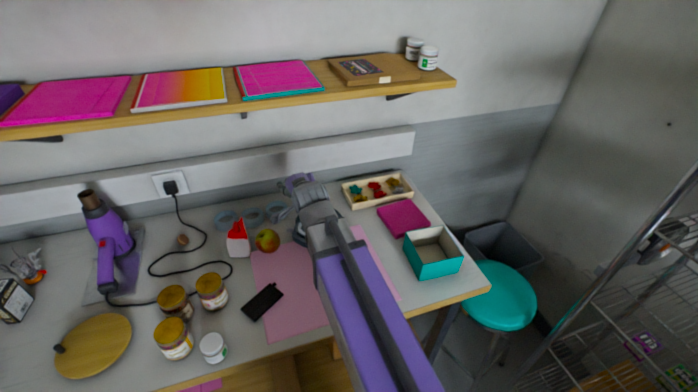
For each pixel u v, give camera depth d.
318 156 1.111
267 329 0.810
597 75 1.251
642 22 1.082
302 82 0.796
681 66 1.008
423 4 0.963
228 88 0.783
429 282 0.931
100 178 0.922
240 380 1.301
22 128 0.617
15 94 0.699
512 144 1.485
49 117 0.633
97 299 0.852
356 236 1.056
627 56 1.143
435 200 1.551
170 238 1.025
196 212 1.117
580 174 1.393
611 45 1.184
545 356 1.676
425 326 1.785
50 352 0.751
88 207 0.850
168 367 0.735
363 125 1.158
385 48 1.009
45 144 0.864
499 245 1.877
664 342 1.105
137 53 0.807
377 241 1.043
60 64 0.770
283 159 1.073
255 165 1.052
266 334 0.801
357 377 0.434
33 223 0.985
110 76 0.818
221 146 1.032
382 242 1.041
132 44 0.792
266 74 0.829
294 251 1.001
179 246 1.001
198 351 0.764
